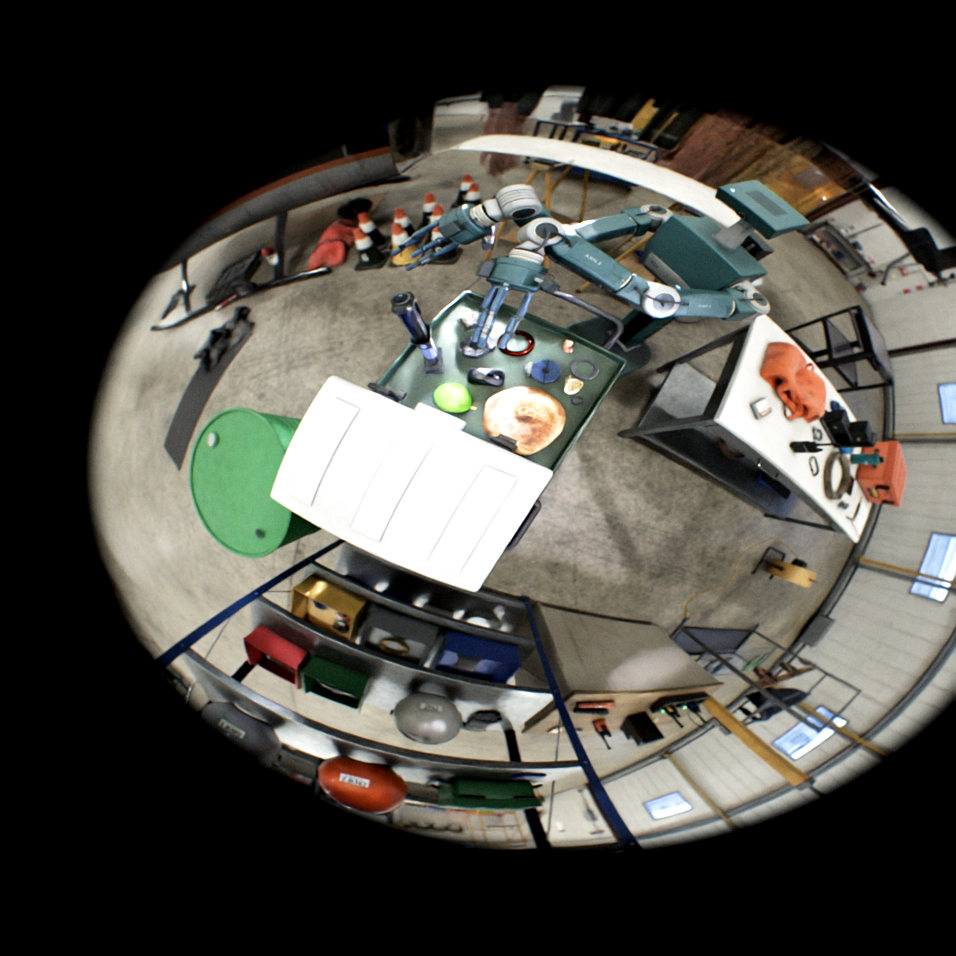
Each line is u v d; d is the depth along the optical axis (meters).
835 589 2.763
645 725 0.740
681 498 1.839
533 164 0.446
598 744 1.991
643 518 1.773
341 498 0.371
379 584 1.268
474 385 0.709
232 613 0.311
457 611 1.390
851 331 2.772
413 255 0.379
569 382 0.727
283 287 0.963
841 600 2.579
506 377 0.729
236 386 0.987
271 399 1.108
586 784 2.171
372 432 0.380
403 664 0.593
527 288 0.380
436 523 0.415
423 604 1.325
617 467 1.703
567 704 0.738
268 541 0.504
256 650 0.370
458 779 0.230
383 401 0.382
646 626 1.734
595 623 1.544
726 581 2.046
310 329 1.128
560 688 0.836
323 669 0.450
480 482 0.426
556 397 0.768
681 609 1.943
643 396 1.720
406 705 0.475
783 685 2.244
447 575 0.423
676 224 0.416
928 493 1.970
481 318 0.449
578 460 1.639
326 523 0.364
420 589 1.333
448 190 1.151
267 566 1.127
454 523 0.419
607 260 0.384
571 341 0.767
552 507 1.619
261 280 0.849
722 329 1.885
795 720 1.481
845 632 2.130
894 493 0.922
